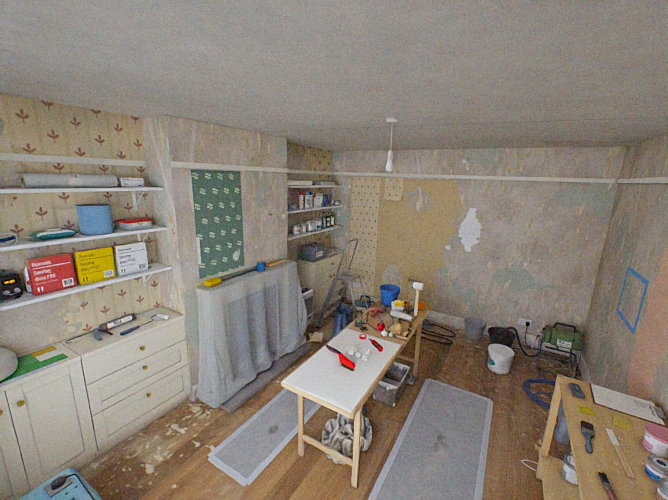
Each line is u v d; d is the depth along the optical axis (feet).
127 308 8.473
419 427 8.741
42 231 6.387
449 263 14.390
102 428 7.310
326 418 8.969
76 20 2.902
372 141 11.645
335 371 7.191
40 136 6.475
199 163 8.423
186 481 7.005
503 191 12.733
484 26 2.762
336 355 7.839
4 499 5.966
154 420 8.653
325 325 14.574
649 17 2.527
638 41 2.950
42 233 6.304
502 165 12.578
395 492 6.901
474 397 10.031
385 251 15.917
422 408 9.471
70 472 5.419
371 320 9.835
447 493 6.918
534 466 7.664
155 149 8.020
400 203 15.038
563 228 11.944
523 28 2.775
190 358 9.139
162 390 8.549
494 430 8.736
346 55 3.522
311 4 2.501
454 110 6.086
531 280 12.824
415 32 2.917
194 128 8.230
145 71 4.325
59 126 6.715
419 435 8.467
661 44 2.996
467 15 2.589
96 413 7.150
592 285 11.819
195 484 6.944
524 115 6.326
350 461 6.913
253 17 2.738
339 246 17.282
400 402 9.708
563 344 11.220
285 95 5.371
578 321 12.263
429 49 3.286
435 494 6.885
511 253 13.011
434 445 8.158
